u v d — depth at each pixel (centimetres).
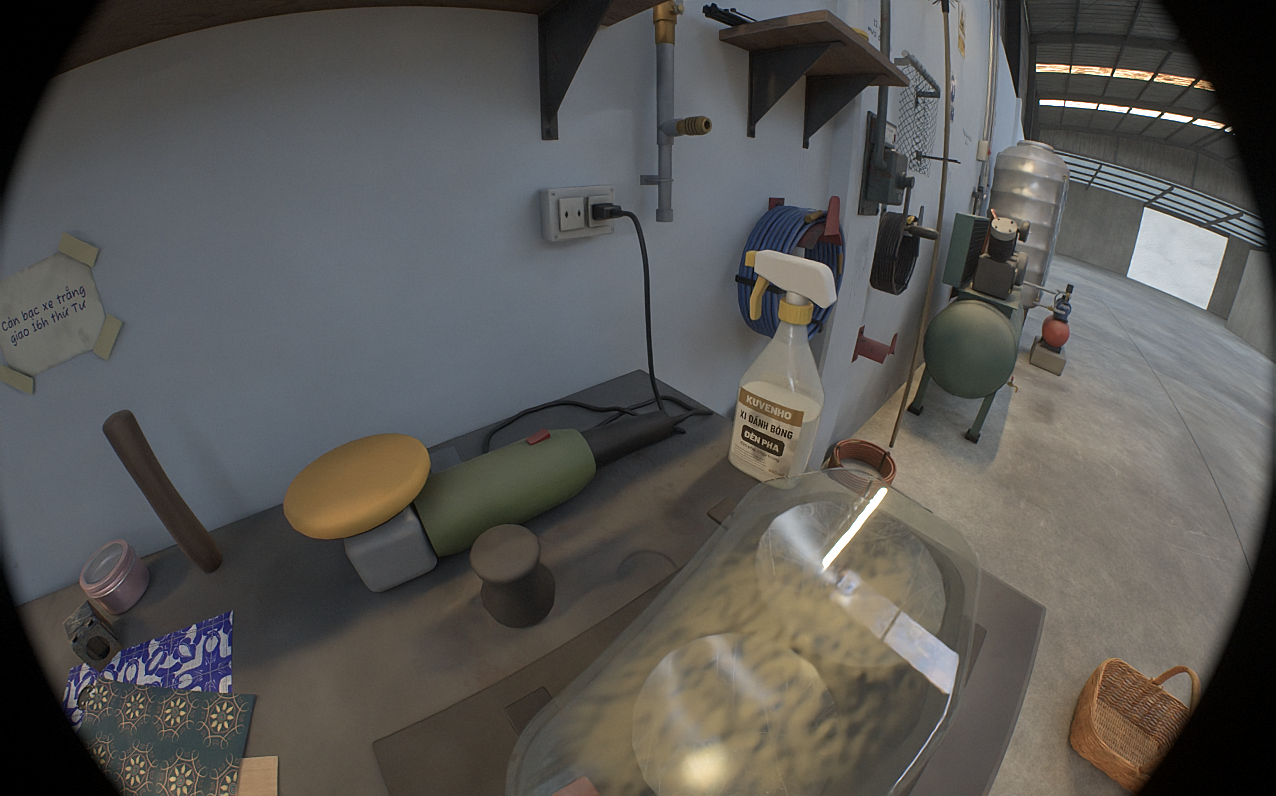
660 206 59.5
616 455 44.4
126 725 12.2
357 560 28.0
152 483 23.0
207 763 13.4
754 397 41.5
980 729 17.8
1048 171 202.3
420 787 17.1
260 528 35.6
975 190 230.8
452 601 31.4
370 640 26.9
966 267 166.7
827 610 17.7
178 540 25.5
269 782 14.4
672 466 47.9
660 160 56.1
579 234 52.9
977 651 22.8
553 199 48.5
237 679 20.4
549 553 36.7
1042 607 24.8
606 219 53.8
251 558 31.7
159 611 22.8
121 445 20.1
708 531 38.9
